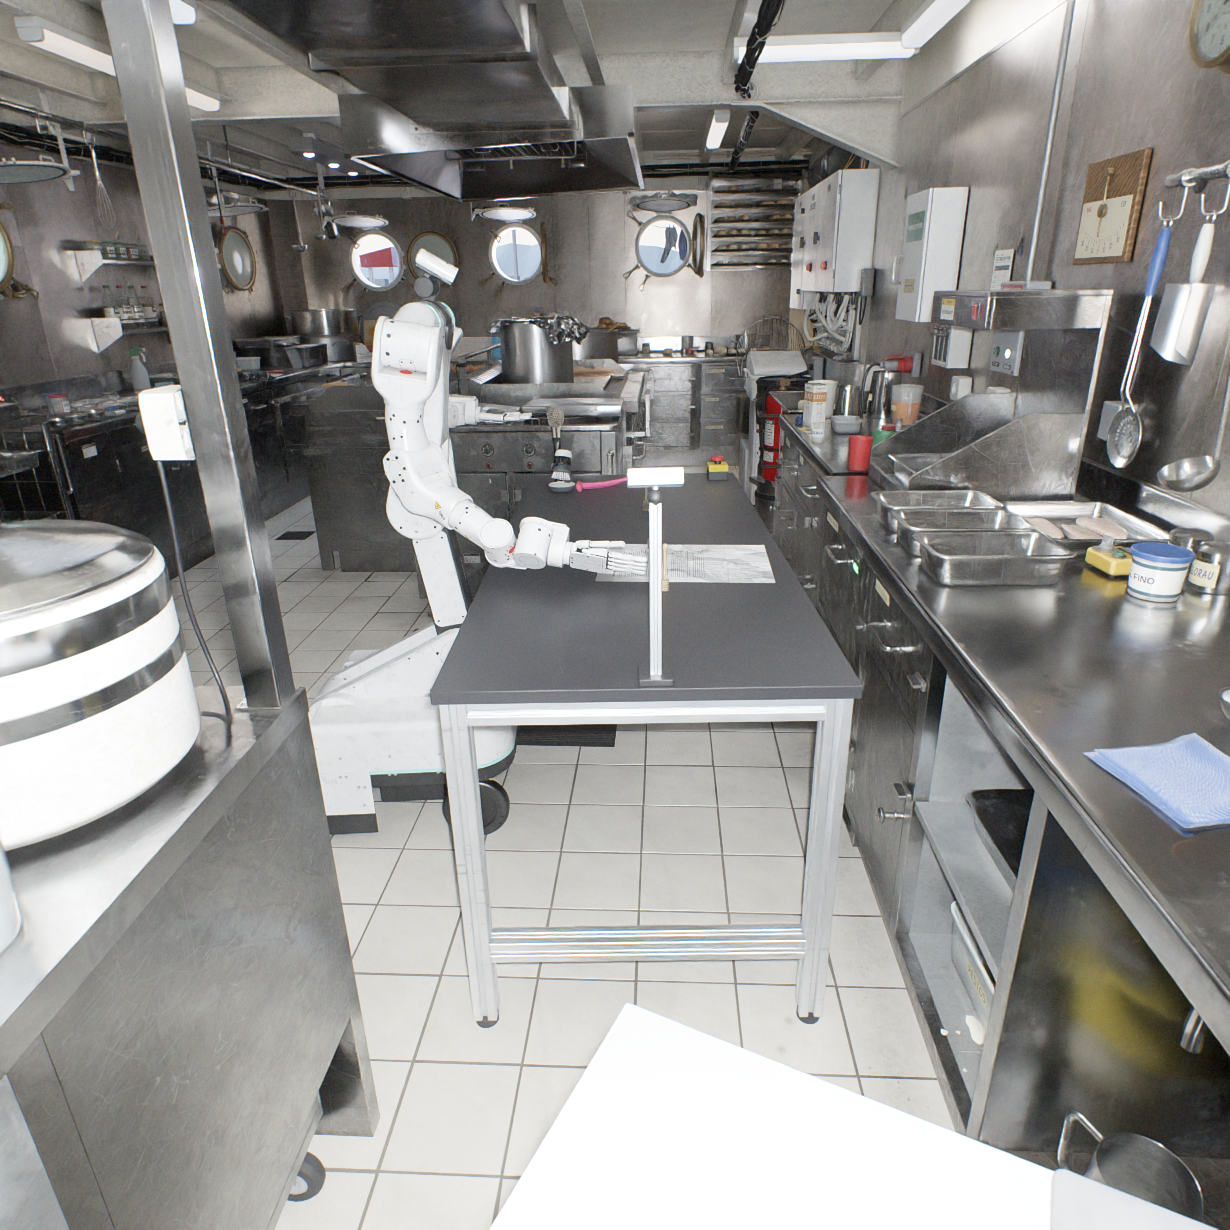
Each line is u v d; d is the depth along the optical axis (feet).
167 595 3.102
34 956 2.351
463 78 8.978
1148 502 5.981
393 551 14.592
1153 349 6.050
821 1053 5.374
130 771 2.906
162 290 3.070
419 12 6.820
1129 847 2.713
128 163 15.663
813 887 5.159
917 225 10.201
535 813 7.887
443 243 22.459
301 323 21.893
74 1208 2.405
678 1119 2.010
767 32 8.213
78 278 15.059
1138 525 5.869
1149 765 3.130
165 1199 2.846
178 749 3.125
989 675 3.910
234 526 3.402
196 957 3.031
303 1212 4.503
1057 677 3.880
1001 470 6.495
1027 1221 1.779
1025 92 8.214
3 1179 2.146
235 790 3.291
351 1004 4.540
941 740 4.996
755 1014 5.669
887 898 5.746
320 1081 4.131
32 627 2.555
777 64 12.439
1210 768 3.097
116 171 16.094
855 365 14.777
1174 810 2.855
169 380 16.700
